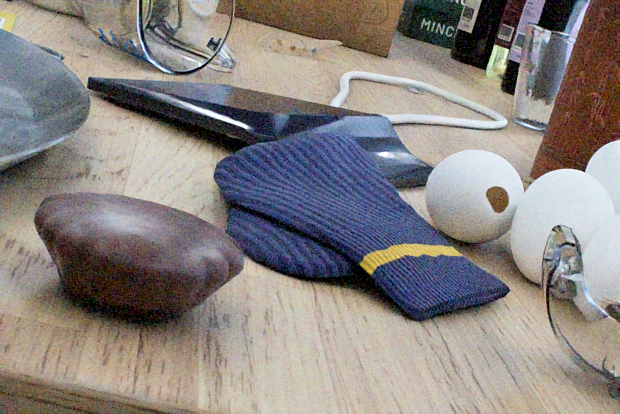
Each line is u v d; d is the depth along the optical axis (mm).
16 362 289
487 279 456
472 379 368
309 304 395
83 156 501
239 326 356
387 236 440
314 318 382
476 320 431
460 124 913
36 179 447
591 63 717
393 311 413
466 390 358
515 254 507
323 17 1269
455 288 433
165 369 309
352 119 644
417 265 433
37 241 379
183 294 327
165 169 520
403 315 412
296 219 439
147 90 612
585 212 499
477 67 1498
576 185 507
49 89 555
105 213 338
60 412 290
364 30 1277
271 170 477
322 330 373
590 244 474
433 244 462
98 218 333
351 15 1271
